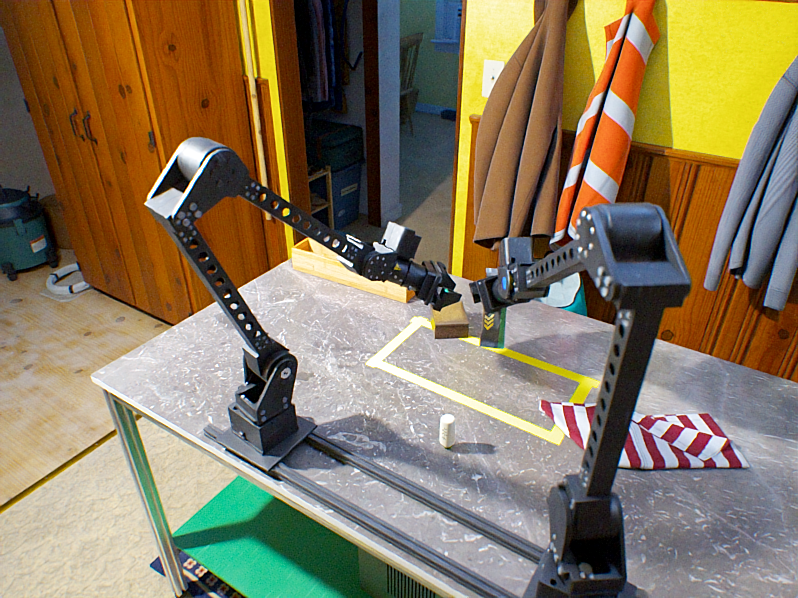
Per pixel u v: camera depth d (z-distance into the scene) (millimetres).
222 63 2379
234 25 2373
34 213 3303
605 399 705
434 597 1390
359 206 4161
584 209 681
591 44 1721
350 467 1119
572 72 1784
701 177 1703
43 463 2235
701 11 1541
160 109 2208
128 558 1904
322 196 3772
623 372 667
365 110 3614
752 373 1359
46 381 2633
